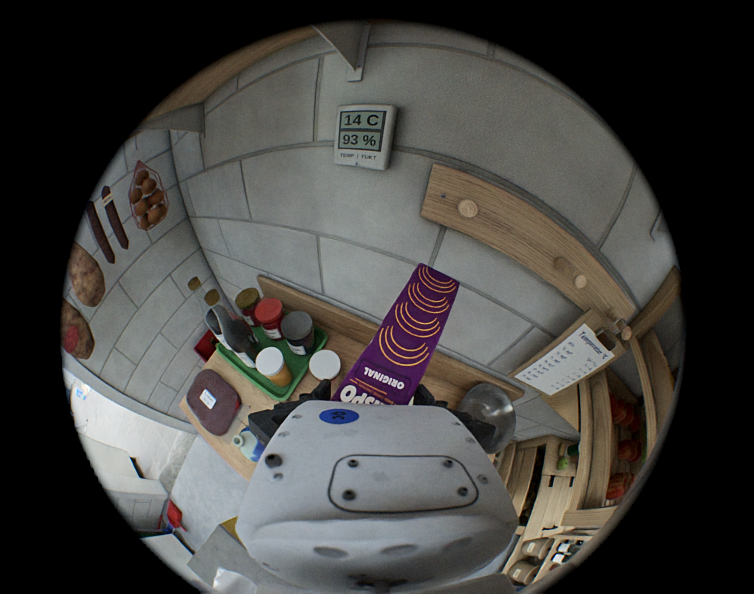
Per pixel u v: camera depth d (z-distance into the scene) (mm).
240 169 283
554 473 443
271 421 101
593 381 230
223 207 406
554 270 194
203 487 706
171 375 707
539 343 319
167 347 655
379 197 267
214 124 158
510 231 199
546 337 299
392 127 156
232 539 207
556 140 68
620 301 127
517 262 240
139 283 389
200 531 423
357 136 175
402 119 149
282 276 557
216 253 654
